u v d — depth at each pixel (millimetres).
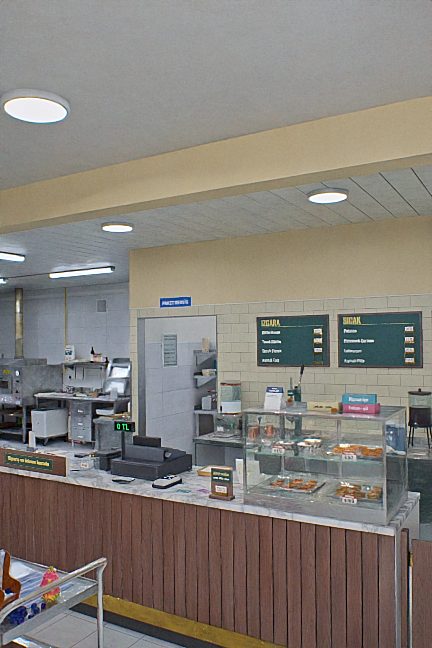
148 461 3674
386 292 4958
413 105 2450
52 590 2063
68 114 2494
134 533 3399
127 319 9939
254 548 2983
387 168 2629
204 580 3139
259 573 2970
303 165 2712
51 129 2760
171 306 6138
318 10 1776
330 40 1960
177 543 3237
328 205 4431
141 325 6427
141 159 3224
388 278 4951
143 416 6414
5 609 1787
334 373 5189
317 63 2128
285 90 2362
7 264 7511
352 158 2588
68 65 2116
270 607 2928
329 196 4012
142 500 3372
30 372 10026
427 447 4617
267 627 2934
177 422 7032
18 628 1864
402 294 4886
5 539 4002
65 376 10694
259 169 2834
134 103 2474
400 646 2691
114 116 2614
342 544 2737
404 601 2600
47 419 9706
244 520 3017
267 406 3056
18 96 2301
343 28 1882
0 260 7137
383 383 4956
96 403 9467
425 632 2566
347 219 4959
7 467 3987
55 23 1828
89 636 3367
